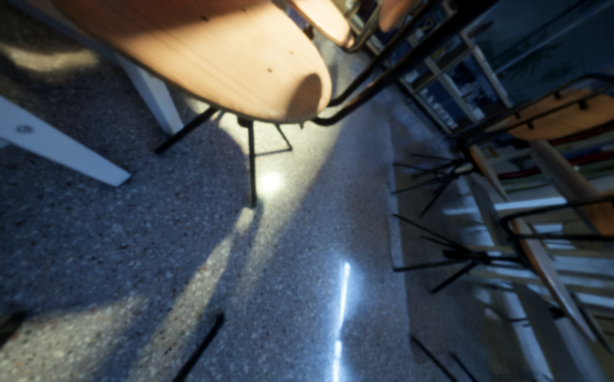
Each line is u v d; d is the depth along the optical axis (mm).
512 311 1422
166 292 365
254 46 250
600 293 792
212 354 364
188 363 286
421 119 2681
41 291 285
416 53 162
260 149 666
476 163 772
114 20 146
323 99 301
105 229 354
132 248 364
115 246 352
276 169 669
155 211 411
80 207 348
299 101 255
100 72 470
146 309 340
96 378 280
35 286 284
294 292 511
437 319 832
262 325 434
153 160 452
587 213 448
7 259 280
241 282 448
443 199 1644
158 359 322
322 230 669
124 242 361
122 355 303
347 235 732
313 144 868
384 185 1104
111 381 286
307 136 868
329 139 970
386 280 750
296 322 480
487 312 1161
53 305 286
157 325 339
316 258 602
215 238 457
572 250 910
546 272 455
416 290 836
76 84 429
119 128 440
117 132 434
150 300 348
